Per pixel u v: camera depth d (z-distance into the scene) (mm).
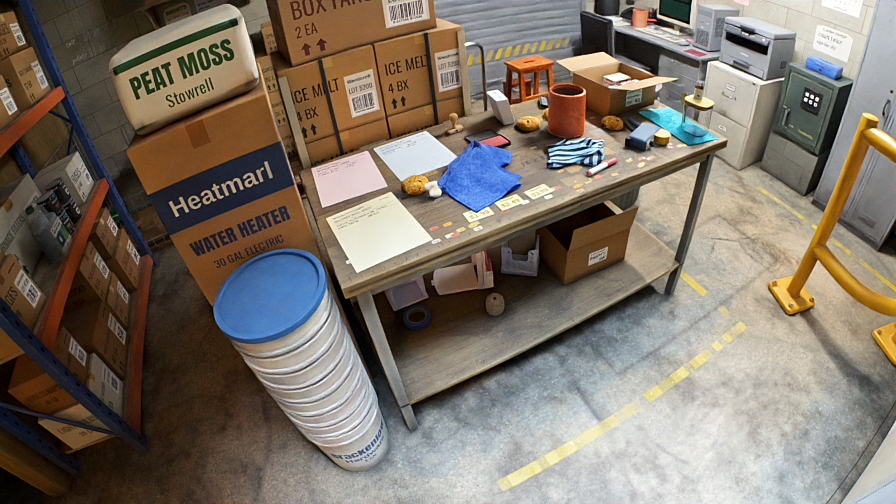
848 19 1959
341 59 1383
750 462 1356
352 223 1244
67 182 1761
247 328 953
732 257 2205
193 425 1697
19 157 1720
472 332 1747
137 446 1543
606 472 1450
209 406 1778
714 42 2796
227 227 1072
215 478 1504
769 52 2293
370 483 1502
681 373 1721
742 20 2436
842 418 1379
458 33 1509
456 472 1520
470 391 1787
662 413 1597
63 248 1499
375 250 1146
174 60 798
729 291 2026
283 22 1221
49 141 2161
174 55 792
